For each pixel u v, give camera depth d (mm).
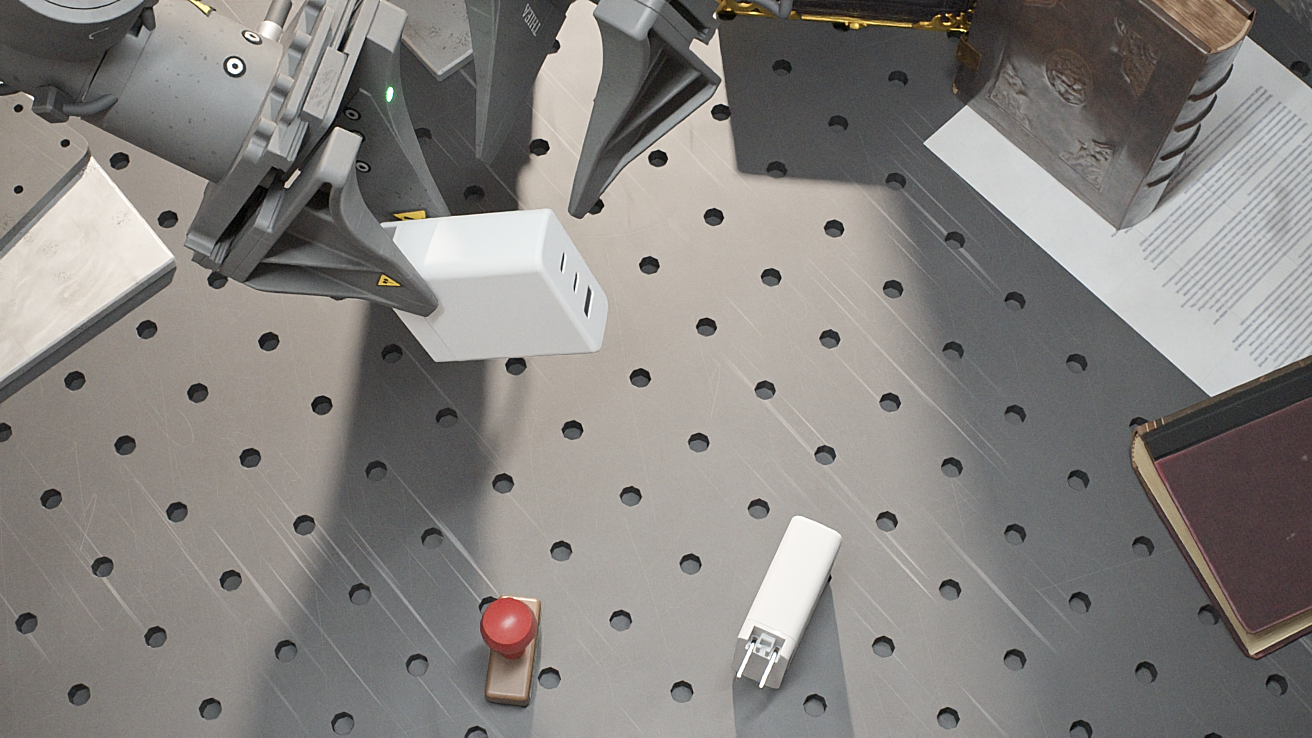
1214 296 1162
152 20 675
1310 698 1068
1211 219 1183
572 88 1211
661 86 761
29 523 1095
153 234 1155
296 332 1144
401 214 782
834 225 1185
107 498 1102
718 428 1124
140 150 1189
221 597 1080
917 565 1094
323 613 1078
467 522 1100
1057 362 1144
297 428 1120
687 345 1144
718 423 1126
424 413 1125
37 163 1161
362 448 1116
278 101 683
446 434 1120
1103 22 1046
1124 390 1138
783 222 1177
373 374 1134
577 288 781
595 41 1225
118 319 1145
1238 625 1070
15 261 1146
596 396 1131
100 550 1090
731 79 1215
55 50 633
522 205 1179
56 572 1084
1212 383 1140
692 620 1080
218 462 1111
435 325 796
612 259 1165
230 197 697
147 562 1087
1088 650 1077
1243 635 1070
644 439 1121
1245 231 1180
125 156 1193
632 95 728
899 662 1072
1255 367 1145
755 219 1177
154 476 1107
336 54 685
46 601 1077
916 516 1105
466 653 1070
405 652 1070
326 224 727
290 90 678
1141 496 1112
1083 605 1099
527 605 1014
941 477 1115
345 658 1068
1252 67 1225
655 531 1099
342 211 691
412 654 1069
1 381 1119
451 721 1055
